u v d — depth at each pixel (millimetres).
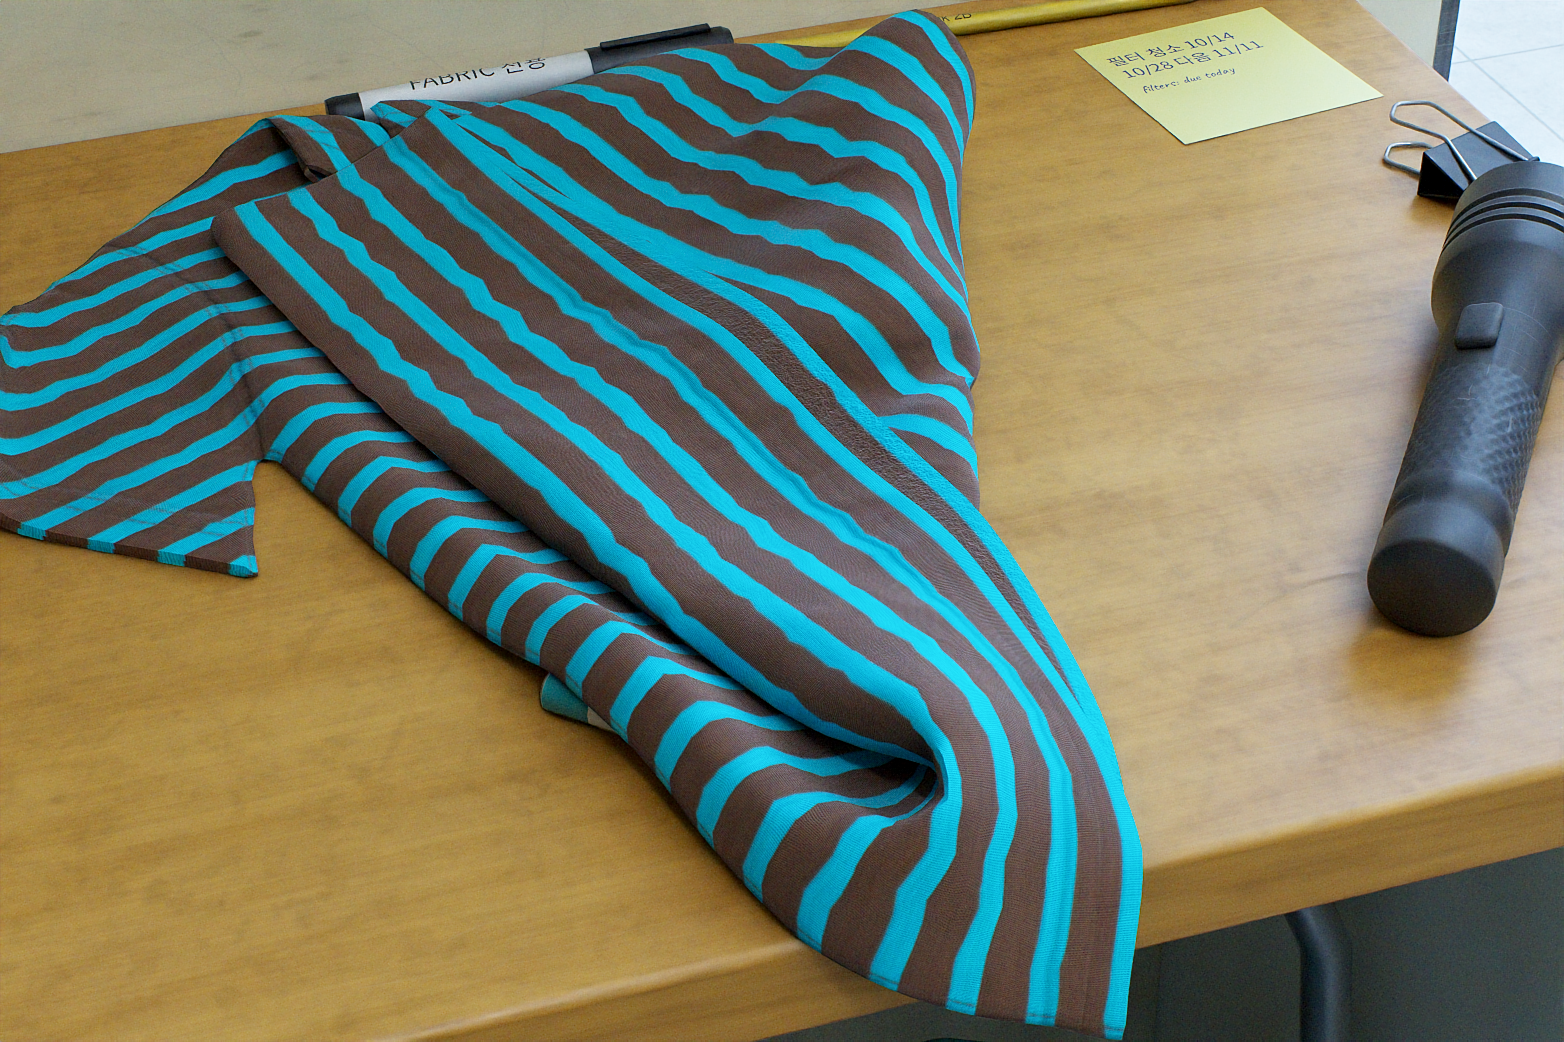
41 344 691
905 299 655
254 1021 494
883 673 523
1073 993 509
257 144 771
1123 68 816
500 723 564
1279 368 670
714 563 578
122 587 610
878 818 503
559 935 510
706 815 521
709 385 635
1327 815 531
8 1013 498
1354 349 676
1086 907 512
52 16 778
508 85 798
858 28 848
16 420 659
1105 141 777
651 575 576
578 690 552
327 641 590
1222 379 667
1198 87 804
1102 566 603
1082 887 513
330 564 614
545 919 514
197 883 526
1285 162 762
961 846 497
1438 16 925
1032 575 601
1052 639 569
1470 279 639
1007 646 553
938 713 508
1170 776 542
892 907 495
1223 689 564
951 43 727
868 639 539
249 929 514
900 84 711
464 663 581
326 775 552
